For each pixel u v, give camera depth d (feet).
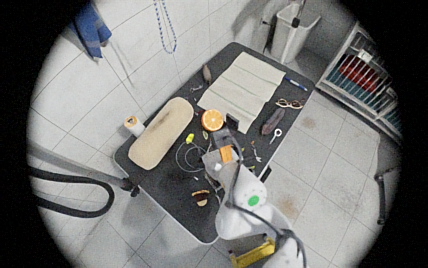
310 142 4.607
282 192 4.102
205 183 2.234
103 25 1.448
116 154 2.421
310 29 4.774
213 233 1.995
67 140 1.965
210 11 2.747
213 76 2.963
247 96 2.753
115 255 3.579
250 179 1.061
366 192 3.999
